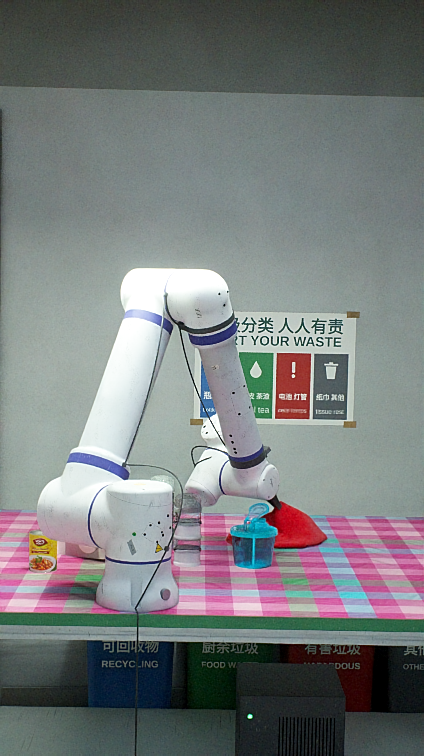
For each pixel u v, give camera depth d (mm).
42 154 4788
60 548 3646
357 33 4797
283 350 4878
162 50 4775
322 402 4899
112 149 4796
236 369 3408
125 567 3062
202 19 4771
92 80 4774
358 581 3402
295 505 4927
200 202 4824
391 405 4911
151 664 4513
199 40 4777
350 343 4885
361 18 4793
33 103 4772
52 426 4869
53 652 4937
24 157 4786
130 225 4821
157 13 4764
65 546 3632
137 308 3351
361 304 4876
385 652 4611
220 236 4836
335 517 4300
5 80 4762
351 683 4547
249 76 4794
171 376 4871
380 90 4816
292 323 4871
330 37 4794
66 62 4765
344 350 4887
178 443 4892
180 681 4964
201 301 3282
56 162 4792
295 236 4847
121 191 4809
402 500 4941
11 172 4789
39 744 3986
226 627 3038
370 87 4814
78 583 3317
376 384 4902
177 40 4774
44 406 4862
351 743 4049
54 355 4848
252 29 4781
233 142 4811
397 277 4873
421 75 4817
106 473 3188
